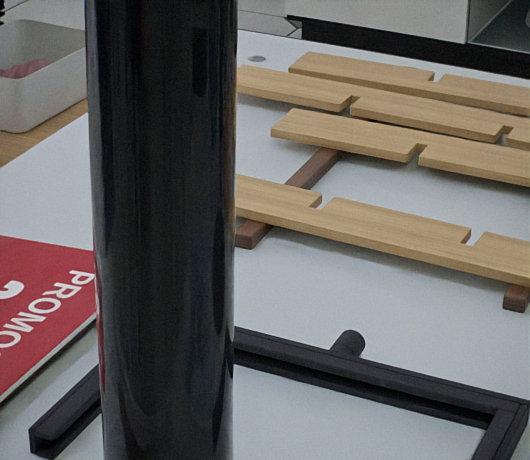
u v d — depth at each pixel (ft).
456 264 1.892
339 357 1.660
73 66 7.184
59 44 7.603
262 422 1.592
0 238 1.969
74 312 1.746
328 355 1.665
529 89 2.511
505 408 1.562
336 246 2.003
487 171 2.172
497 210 2.125
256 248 1.993
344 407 1.624
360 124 2.332
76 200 2.127
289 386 1.663
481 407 1.571
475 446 1.554
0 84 6.825
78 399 1.563
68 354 1.718
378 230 1.967
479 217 2.101
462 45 10.521
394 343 1.759
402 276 1.924
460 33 10.420
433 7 10.427
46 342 1.676
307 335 1.774
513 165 2.189
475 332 1.787
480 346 1.755
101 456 1.523
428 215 2.104
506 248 1.923
